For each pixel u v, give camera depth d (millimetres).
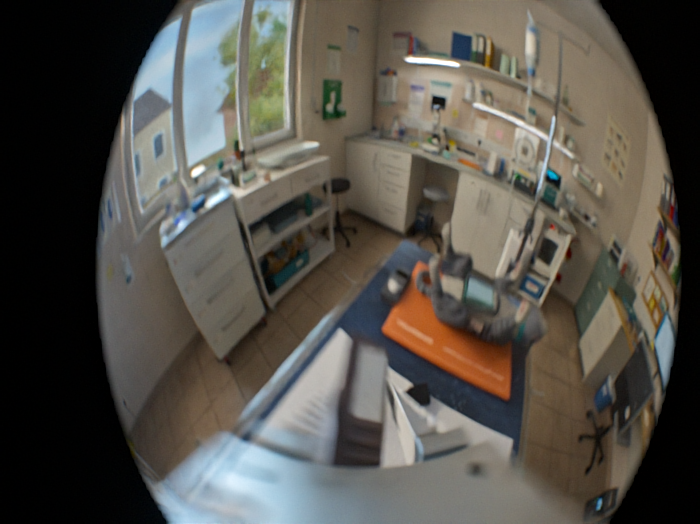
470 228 1747
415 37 1434
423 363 455
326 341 471
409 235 2417
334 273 1816
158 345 548
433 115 1662
